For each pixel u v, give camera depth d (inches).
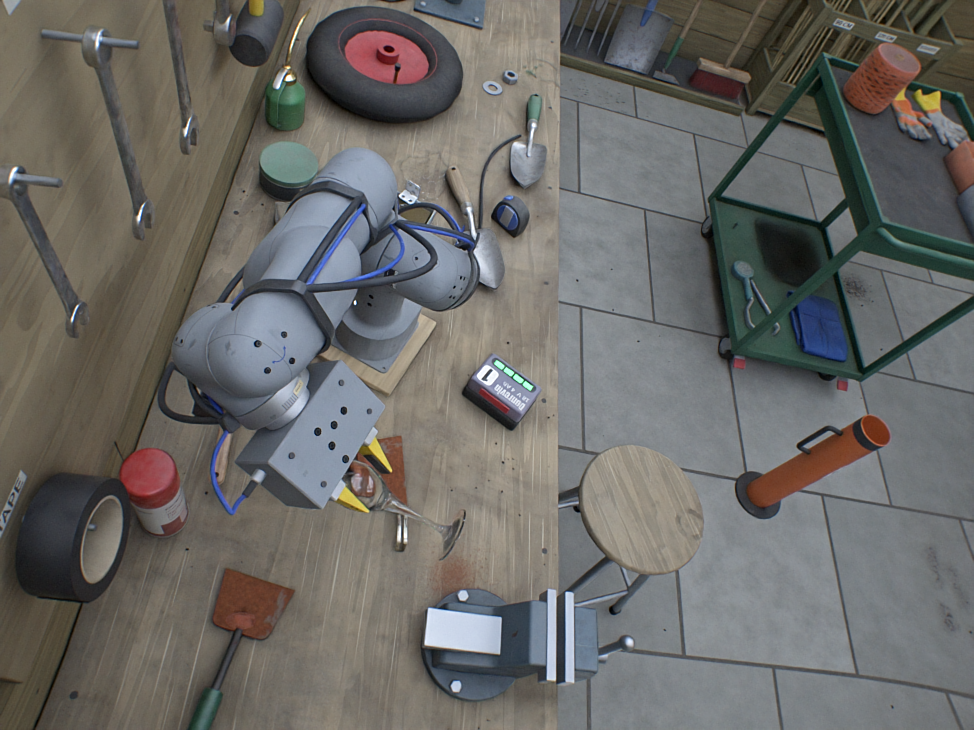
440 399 45.84
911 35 120.86
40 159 19.93
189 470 39.30
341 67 55.53
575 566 79.79
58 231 22.15
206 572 36.79
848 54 131.95
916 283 124.08
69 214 22.72
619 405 93.14
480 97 63.07
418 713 35.92
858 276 120.60
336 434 25.42
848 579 88.29
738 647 79.76
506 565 41.20
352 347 44.26
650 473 61.02
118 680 33.19
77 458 28.14
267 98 52.65
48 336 23.02
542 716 37.38
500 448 45.11
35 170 19.77
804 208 126.63
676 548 57.90
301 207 25.16
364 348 43.87
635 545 57.07
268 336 21.18
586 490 58.52
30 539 22.73
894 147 83.02
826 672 80.89
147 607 35.18
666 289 106.73
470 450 44.48
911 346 91.13
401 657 37.12
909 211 76.70
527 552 41.95
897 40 121.70
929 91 91.69
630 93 131.02
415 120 57.46
